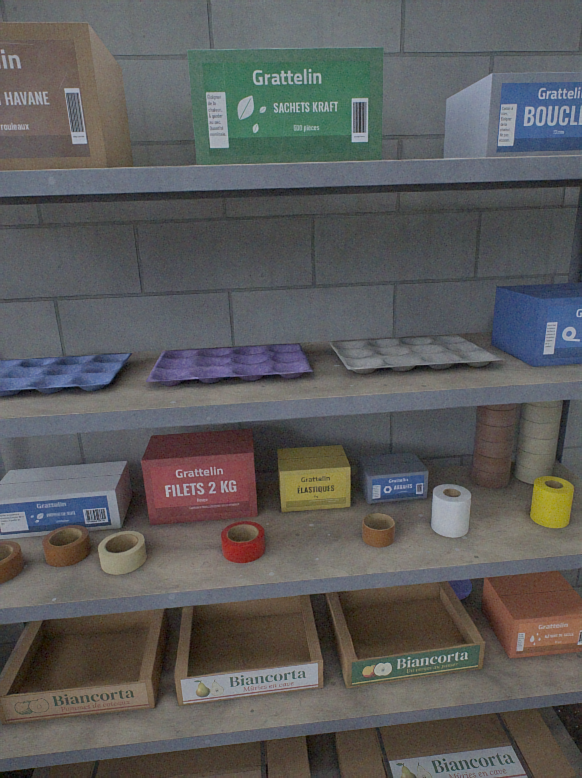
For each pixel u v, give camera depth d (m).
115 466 1.547
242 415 1.078
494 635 1.623
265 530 1.418
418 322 1.633
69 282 1.493
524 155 1.075
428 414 1.736
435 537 1.363
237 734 1.352
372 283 1.580
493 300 1.635
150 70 1.350
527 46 1.419
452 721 1.761
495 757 1.640
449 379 1.168
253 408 1.075
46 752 1.313
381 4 1.354
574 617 1.508
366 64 0.974
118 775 1.596
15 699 1.366
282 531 1.411
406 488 1.527
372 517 1.391
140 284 1.514
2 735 1.361
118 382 1.230
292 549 1.334
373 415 1.718
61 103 0.941
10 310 1.501
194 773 1.595
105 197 1.374
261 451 1.718
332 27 1.360
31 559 1.331
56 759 1.318
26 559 1.332
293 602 1.723
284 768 1.600
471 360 1.220
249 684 1.428
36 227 1.439
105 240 1.468
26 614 1.176
